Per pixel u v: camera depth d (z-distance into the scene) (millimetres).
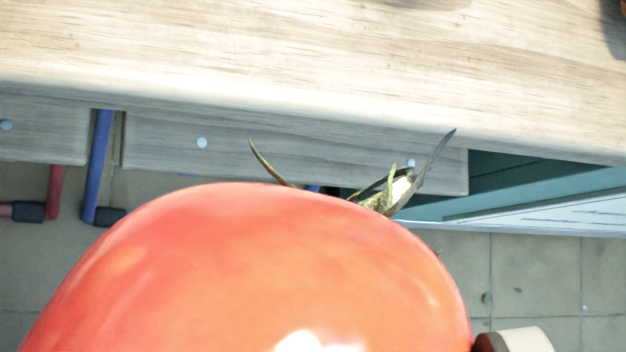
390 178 107
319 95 250
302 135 577
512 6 290
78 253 911
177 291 68
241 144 557
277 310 67
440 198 723
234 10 242
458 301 83
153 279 70
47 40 217
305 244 75
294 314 68
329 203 86
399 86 263
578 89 298
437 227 980
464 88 275
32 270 886
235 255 72
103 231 928
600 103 302
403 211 811
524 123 284
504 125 280
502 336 79
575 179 563
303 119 256
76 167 925
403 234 85
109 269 74
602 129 301
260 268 71
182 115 253
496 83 281
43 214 880
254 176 558
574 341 1202
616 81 308
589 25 306
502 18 287
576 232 1035
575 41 302
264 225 76
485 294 1142
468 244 1141
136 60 227
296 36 250
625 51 314
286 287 69
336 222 80
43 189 905
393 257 78
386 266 76
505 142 286
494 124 278
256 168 559
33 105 499
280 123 263
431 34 272
